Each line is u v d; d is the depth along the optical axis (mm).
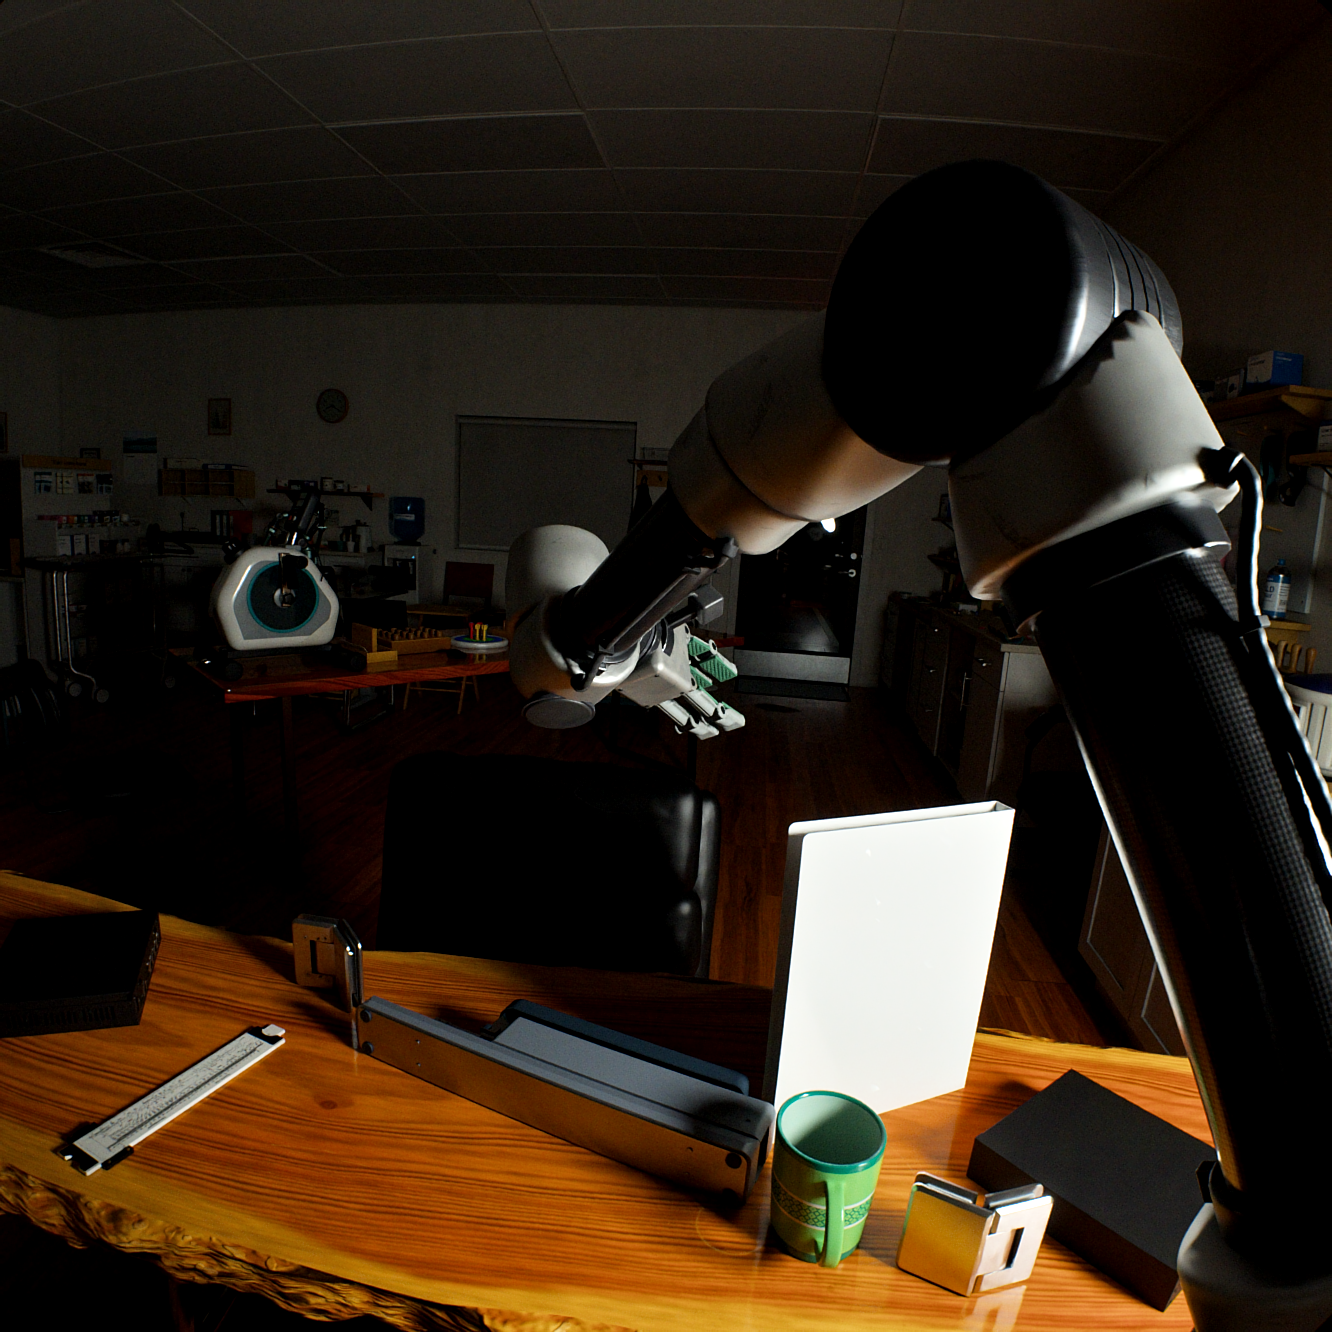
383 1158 686
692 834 1148
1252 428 2464
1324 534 2104
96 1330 1084
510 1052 763
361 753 4243
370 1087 776
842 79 2820
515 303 6567
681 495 401
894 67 2697
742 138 3389
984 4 2250
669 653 686
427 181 4019
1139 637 241
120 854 2514
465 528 7075
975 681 3729
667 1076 745
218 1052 795
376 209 4438
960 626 4009
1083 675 256
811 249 4828
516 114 3244
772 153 3520
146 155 3569
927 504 6451
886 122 3114
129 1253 565
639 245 4959
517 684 564
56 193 3962
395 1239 601
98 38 2453
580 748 4562
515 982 981
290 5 2401
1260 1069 214
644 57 2761
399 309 6720
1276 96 2228
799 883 685
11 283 5760
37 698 2118
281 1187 638
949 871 748
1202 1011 230
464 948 1162
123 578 5749
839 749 4849
